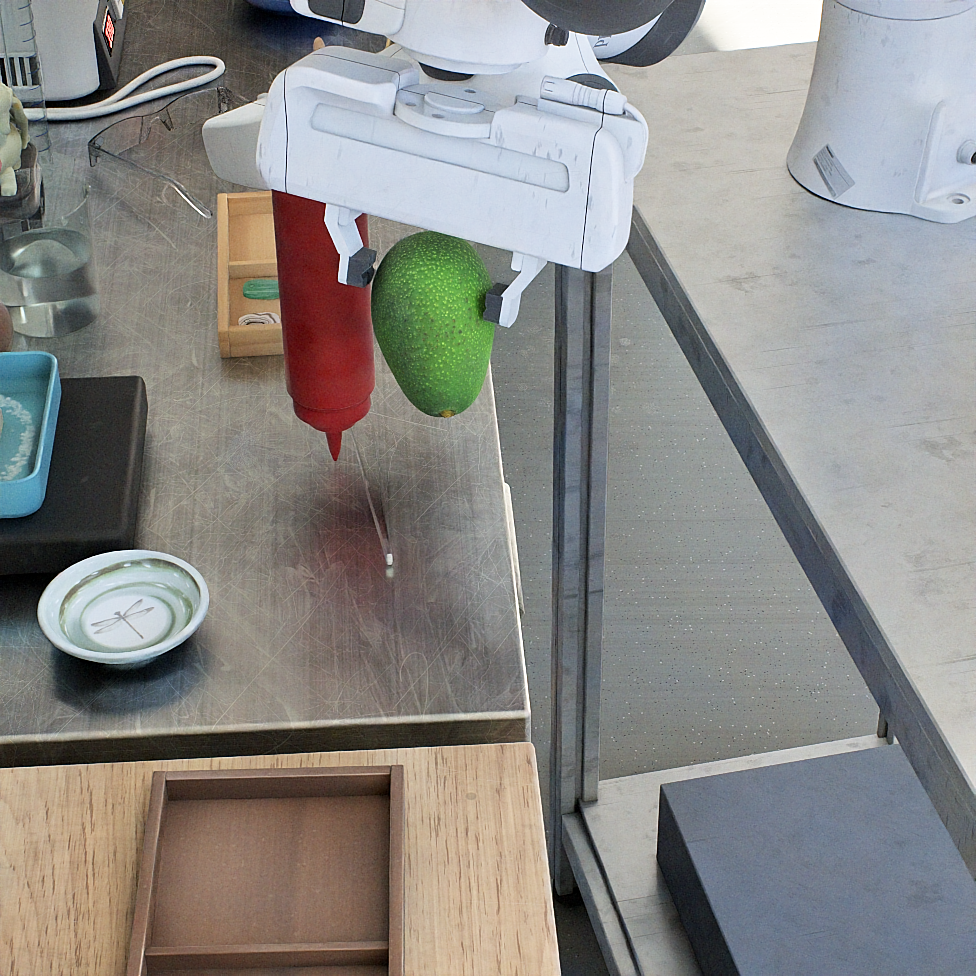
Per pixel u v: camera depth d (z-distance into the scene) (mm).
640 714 2553
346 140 1170
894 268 1538
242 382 1489
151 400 1473
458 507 1376
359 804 1161
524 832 1152
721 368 1458
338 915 1099
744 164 1659
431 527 1360
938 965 1922
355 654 1266
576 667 2120
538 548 2801
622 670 2614
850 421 1391
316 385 1351
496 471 1406
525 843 1146
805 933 1953
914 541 1293
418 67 1331
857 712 2552
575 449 1967
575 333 1895
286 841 1140
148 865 1106
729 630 2670
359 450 1426
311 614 1295
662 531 2827
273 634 1281
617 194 1136
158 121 1792
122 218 1667
